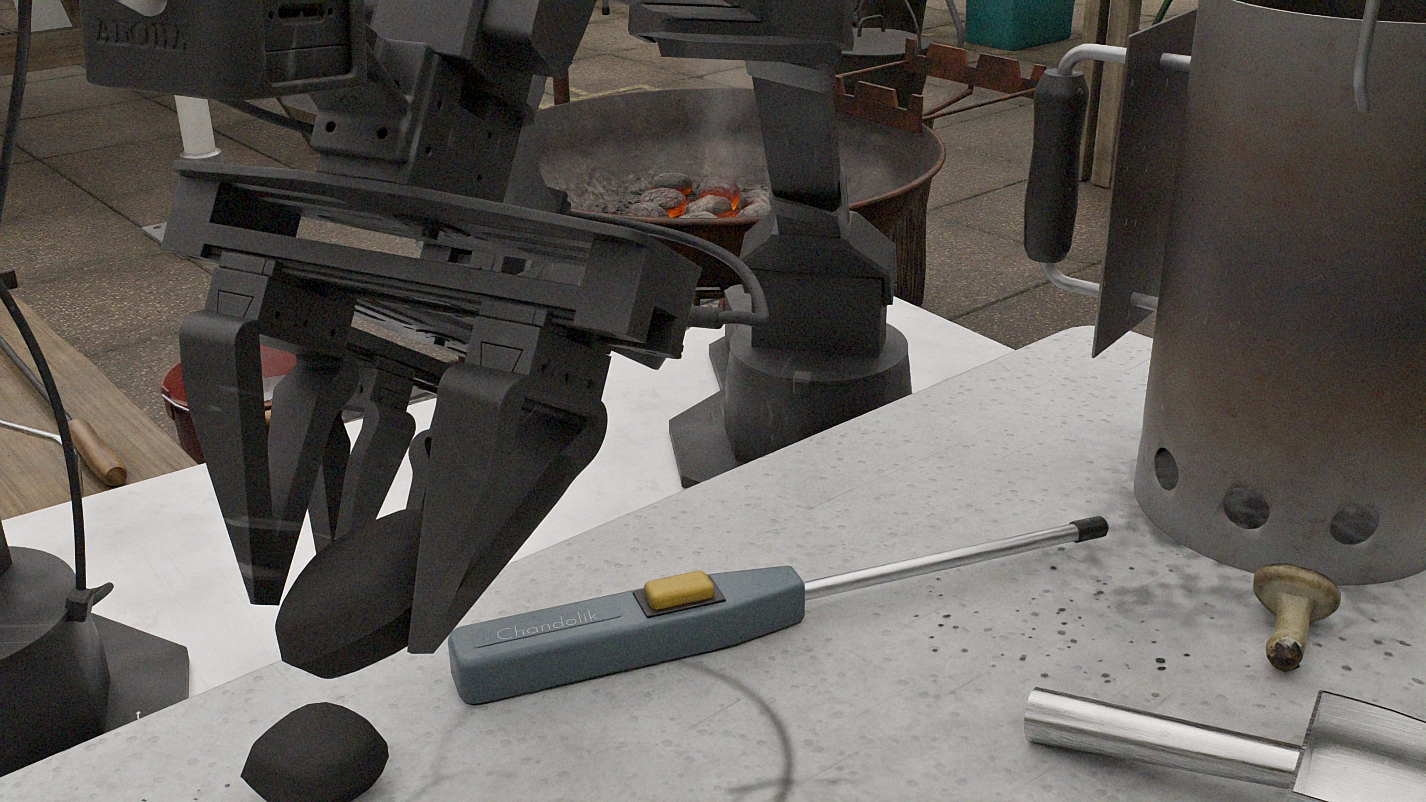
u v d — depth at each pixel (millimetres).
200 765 587
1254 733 597
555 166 2403
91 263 3272
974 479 795
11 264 3273
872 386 941
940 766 581
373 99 343
